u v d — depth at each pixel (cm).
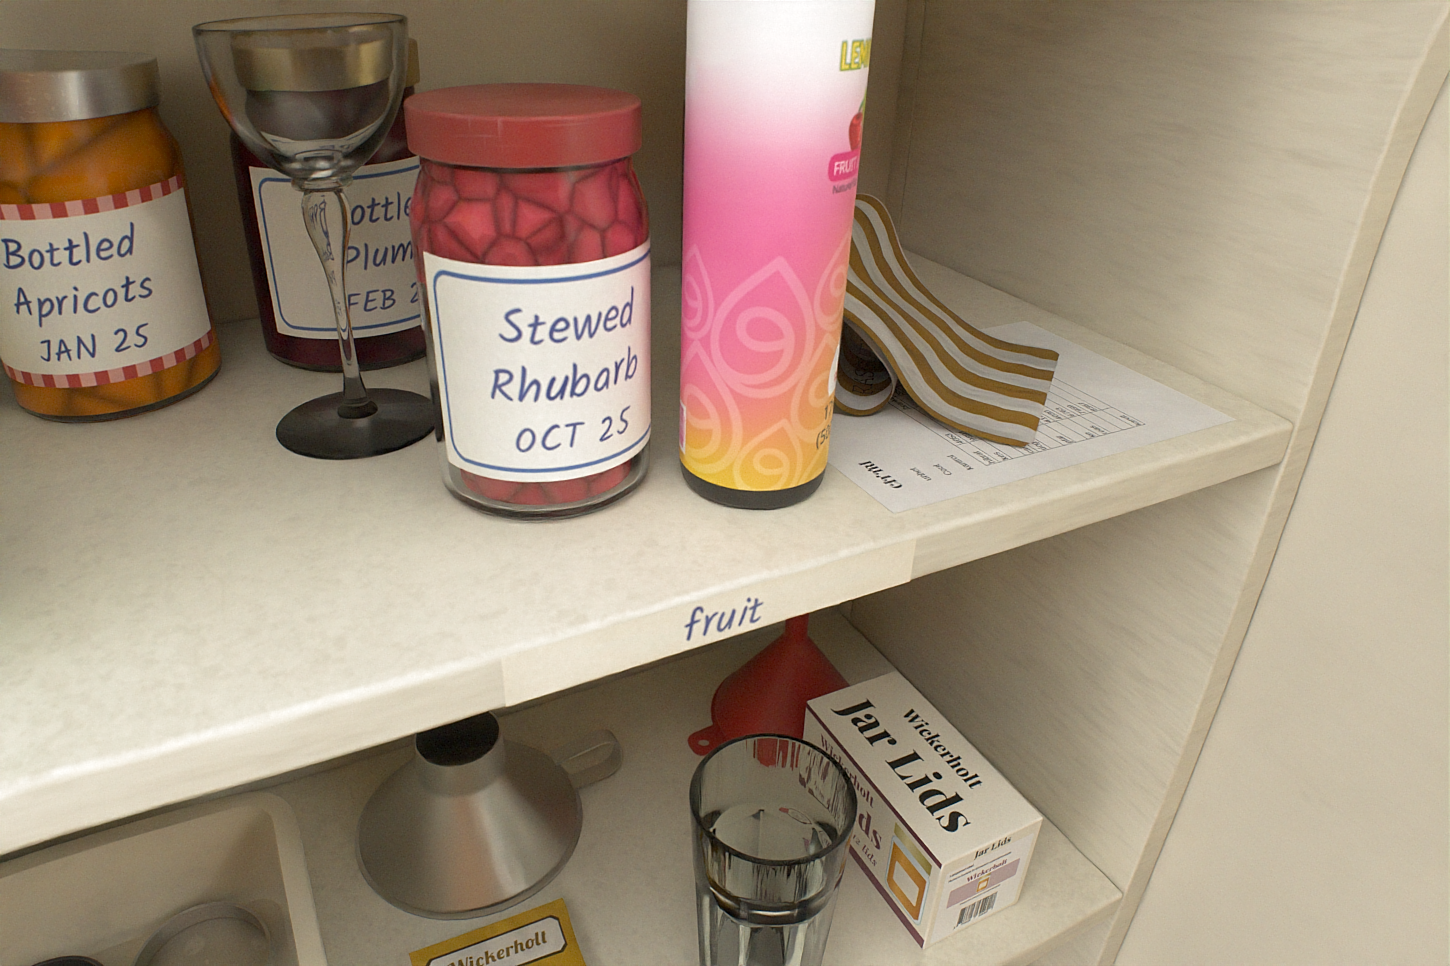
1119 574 50.6
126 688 23.9
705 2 25.7
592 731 64.8
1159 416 39.8
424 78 46.1
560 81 49.2
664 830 57.8
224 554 29.3
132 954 48.5
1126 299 46.7
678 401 39.9
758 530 31.3
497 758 54.1
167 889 49.6
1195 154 41.6
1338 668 42.4
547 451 29.8
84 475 33.2
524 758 57.6
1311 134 36.7
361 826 56.4
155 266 35.6
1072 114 47.3
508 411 29.1
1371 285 37.9
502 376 28.6
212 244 44.9
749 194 27.2
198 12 40.4
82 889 47.4
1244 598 44.5
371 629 26.4
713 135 27.0
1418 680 39.2
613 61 50.0
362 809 58.4
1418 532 38.1
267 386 40.1
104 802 22.1
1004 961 50.6
